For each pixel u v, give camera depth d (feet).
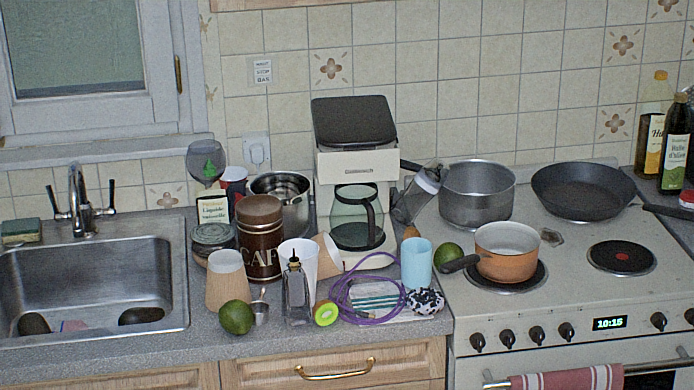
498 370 7.710
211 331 7.325
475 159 8.844
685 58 9.029
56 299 8.564
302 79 8.560
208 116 8.603
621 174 8.955
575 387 7.610
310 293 7.471
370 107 7.993
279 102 8.620
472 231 8.504
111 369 7.126
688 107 9.256
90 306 8.620
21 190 8.615
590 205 8.766
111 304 8.640
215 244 7.826
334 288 7.767
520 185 9.179
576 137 9.215
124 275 8.574
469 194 8.302
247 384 7.535
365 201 7.753
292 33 8.368
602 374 7.610
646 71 9.027
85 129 8.488
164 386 7.424
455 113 8.921
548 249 8.237
